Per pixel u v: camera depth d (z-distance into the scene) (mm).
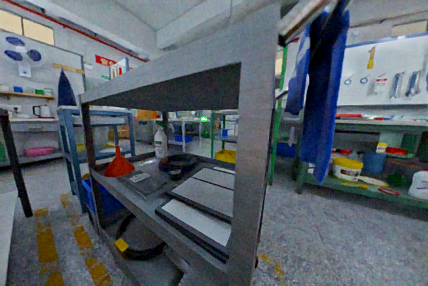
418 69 886
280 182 1391
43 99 1782
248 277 132
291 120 1556
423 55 862
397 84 958
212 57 126
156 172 533
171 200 323
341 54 141
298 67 201
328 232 744
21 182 740
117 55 4403
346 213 906
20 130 1391
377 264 555
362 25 2430
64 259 552
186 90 223
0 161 1315
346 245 658
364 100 1078
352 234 726
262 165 109
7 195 681
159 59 171
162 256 454
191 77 155
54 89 1870
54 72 1848
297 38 3012
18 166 725
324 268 550
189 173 533
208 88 206
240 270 137
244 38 104
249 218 122
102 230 519
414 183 810
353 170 1005
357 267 547
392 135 2440
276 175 1576
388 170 1301
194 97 289
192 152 2629
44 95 1708
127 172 510
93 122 875
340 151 2823
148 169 563
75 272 506
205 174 468
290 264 570
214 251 204
